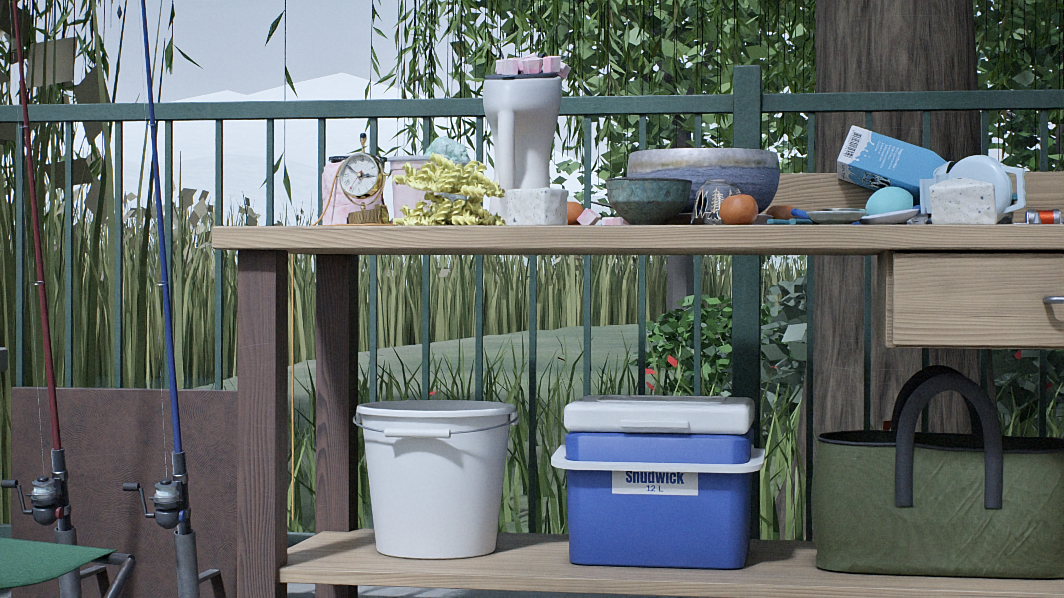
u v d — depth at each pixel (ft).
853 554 9.797
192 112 12.849
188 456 11.793
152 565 11.843
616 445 9.982
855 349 16.403
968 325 9.150
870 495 9.755
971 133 16.577
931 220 9.642
